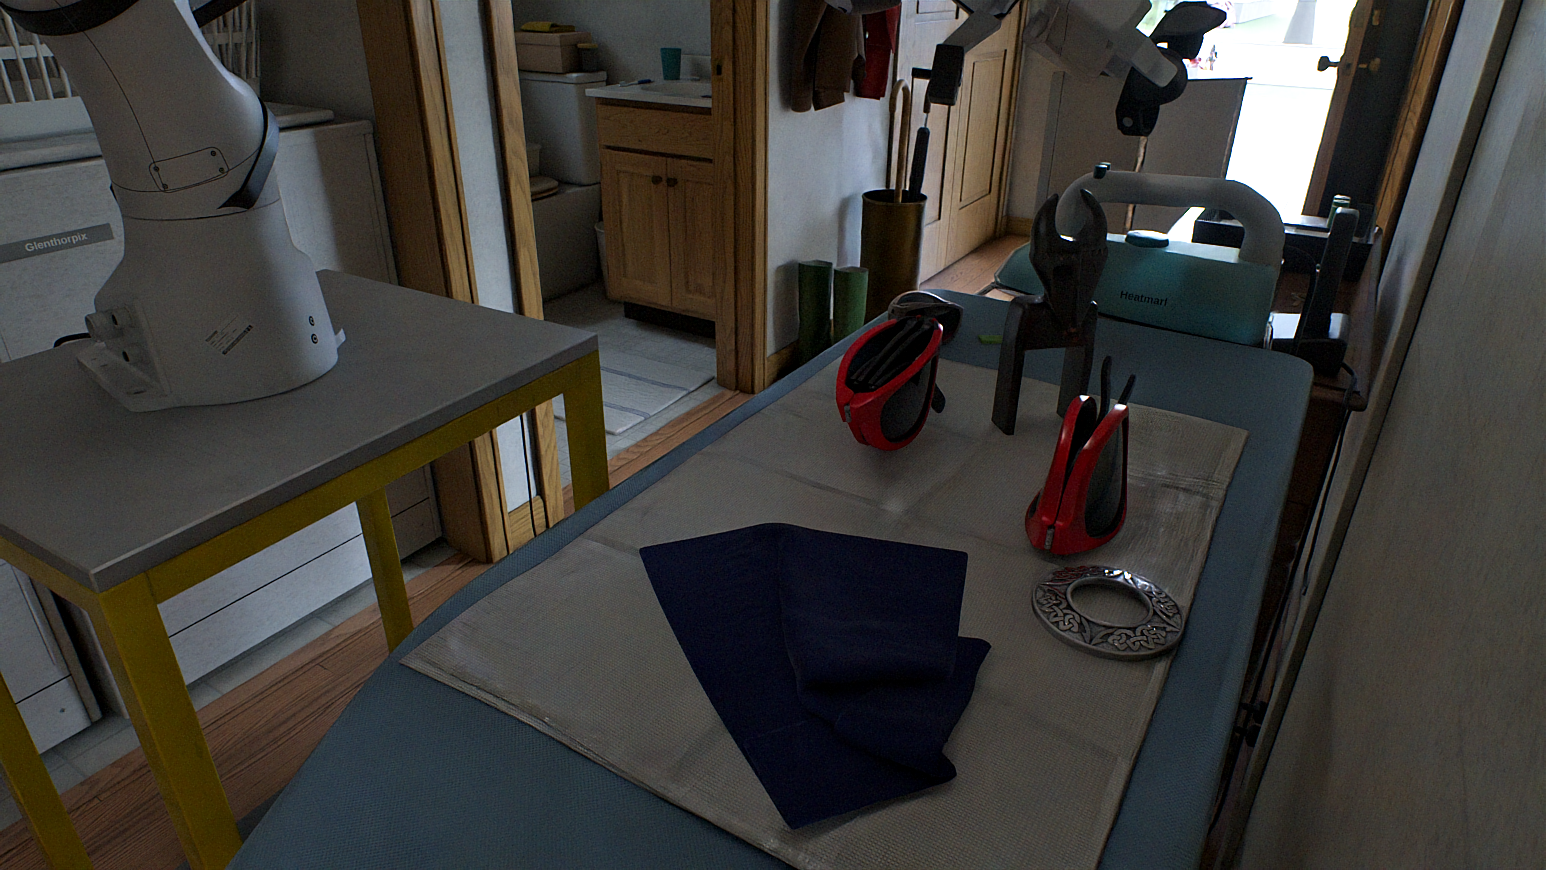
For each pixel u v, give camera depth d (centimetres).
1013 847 35.3
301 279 75.7
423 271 175.4
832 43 245.3
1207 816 37.7
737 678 43.5
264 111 70.8
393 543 117.9
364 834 35.8
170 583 56.1
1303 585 144.7
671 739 40.0
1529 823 23.8
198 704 162.5
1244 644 46.9
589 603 48.5
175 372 70.1
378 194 172.8
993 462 62.9
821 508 57.4
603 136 303.5
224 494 59.5
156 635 55.9
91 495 59.1
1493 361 44.5
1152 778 38.8
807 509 57.3
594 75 338.8
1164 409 71.4
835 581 50.3
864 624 46.4
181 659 161.7
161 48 60.8
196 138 64.8
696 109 283.2
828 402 71.0
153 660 56.1
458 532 203.2
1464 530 40.7
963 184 395.3
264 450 64.9
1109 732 40.8
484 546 200.0
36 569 56.7
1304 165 630.9
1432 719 36.8
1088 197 60.8
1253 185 568.6
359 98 169.3
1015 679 43.8
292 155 156.8
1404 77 351.4
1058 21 73.5
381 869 34.5
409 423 69.2
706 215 293.9
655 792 37.7
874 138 311.6
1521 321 40.9
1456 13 158.1
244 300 70.4
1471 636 34.6
